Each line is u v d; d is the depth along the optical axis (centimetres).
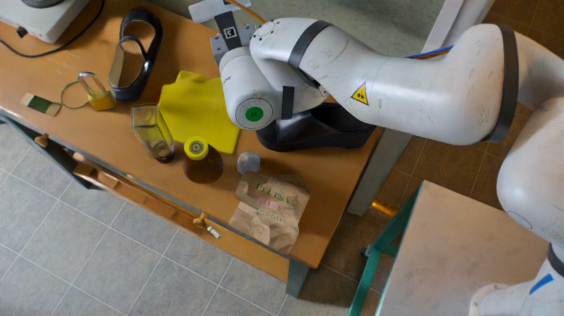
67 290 163.6
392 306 91.9
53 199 176.6
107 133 101.9
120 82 106.2
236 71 70.4
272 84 67.5
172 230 172.6
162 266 167.4
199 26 113.5
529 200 45.1
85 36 111.9
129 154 100.1
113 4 115.8
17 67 108.2
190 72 108.2
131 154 100.1
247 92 66.3
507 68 47.7
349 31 91.5
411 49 87.6
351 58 56.9
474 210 99.9
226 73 72.1
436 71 49.6
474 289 93.4
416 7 78.4
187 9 112.0
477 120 47.0
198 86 103.8
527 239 97.6
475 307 91.1
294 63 58.3
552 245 56.1
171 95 104.7
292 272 121.1
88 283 164.7
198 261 168.3
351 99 56.6
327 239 93.5
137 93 104.9
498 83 47.5
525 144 48.5
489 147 187.8
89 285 164.4
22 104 104.4
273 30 62.5
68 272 166.1
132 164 99.2
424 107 49.2
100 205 175.9
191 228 155.0
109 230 172.3
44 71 107.9
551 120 48.6
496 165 184.8
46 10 108.3
